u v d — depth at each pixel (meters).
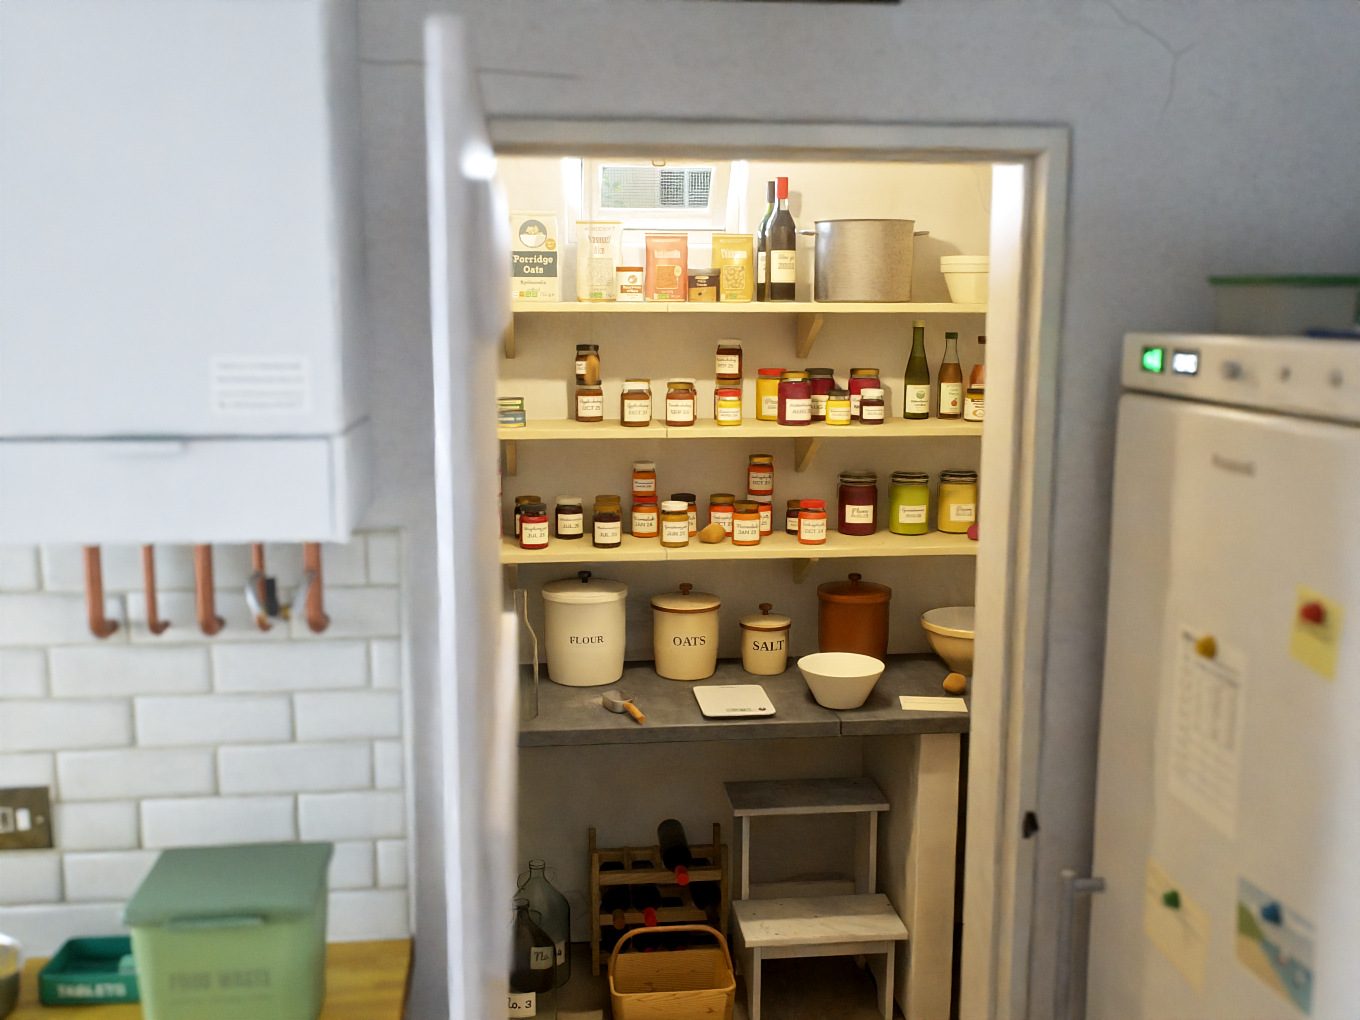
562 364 3.354
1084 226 1.712
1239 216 1.732
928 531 3.458
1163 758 1.585
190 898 1.450
